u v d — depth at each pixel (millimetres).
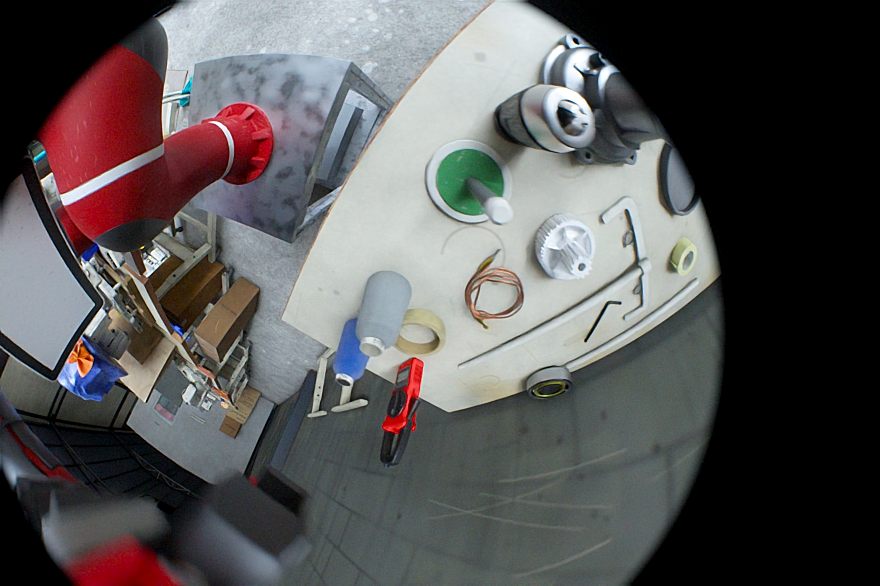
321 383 2014
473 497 350
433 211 190
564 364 269
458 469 445
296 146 290
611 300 140
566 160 77
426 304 297
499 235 179
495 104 75
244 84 168
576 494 146
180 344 1122
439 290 270
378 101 329
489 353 315
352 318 375
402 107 111
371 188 191
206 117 222
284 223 449
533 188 121
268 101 208
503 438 384
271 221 452
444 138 124
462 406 519
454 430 545
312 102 210
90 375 427
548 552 111
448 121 109
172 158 148
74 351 332
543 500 201
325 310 380
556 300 197
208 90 162
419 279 268
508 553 175
